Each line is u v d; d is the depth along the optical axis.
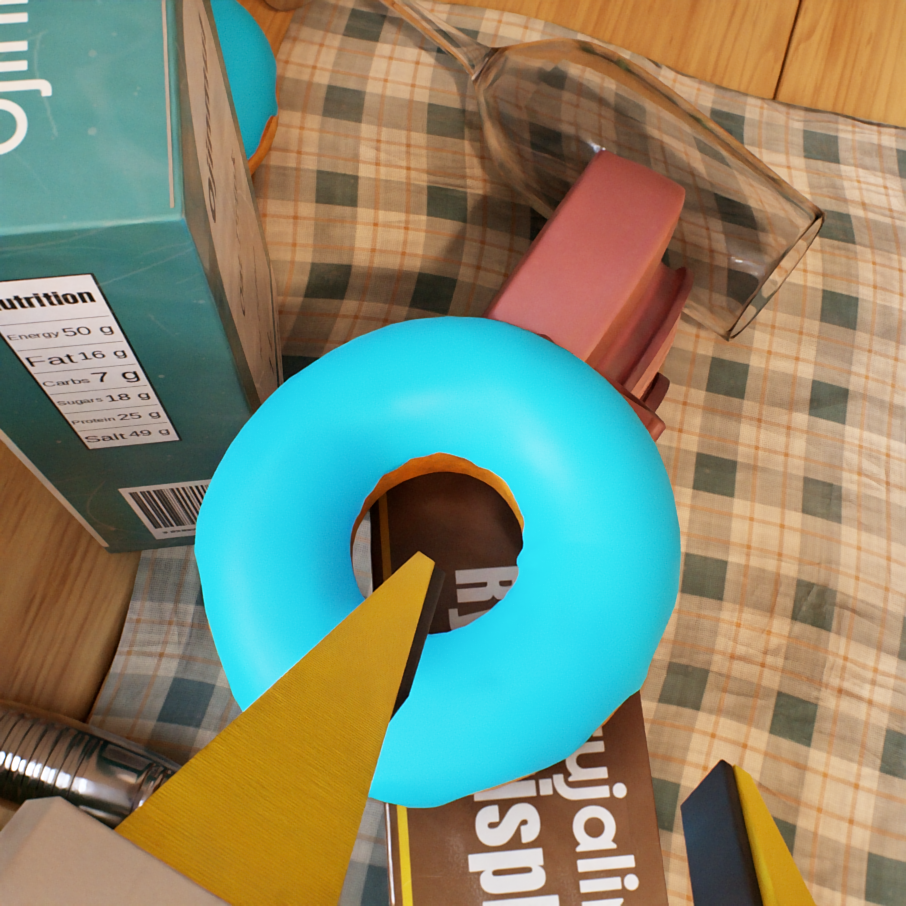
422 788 0.209
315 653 0.107
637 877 0.231
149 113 0.201
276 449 0.222
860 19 0.489
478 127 0.445
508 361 0.230
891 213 0.455
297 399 0.227
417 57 0.453
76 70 0.203
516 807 0.235
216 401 0.268
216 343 0.240
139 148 0.198
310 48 0.448
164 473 0.308
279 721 0.094
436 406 0.229
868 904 0.363
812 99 0.471
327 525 0.222
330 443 0.223
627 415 0.232
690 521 0.400
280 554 0.217
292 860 0.080
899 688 0.389
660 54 0.469
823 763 0.377
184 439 0.287
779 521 0.404
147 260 0.205
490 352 0.231
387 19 0.457
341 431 0.224
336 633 0.113
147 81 0.203
